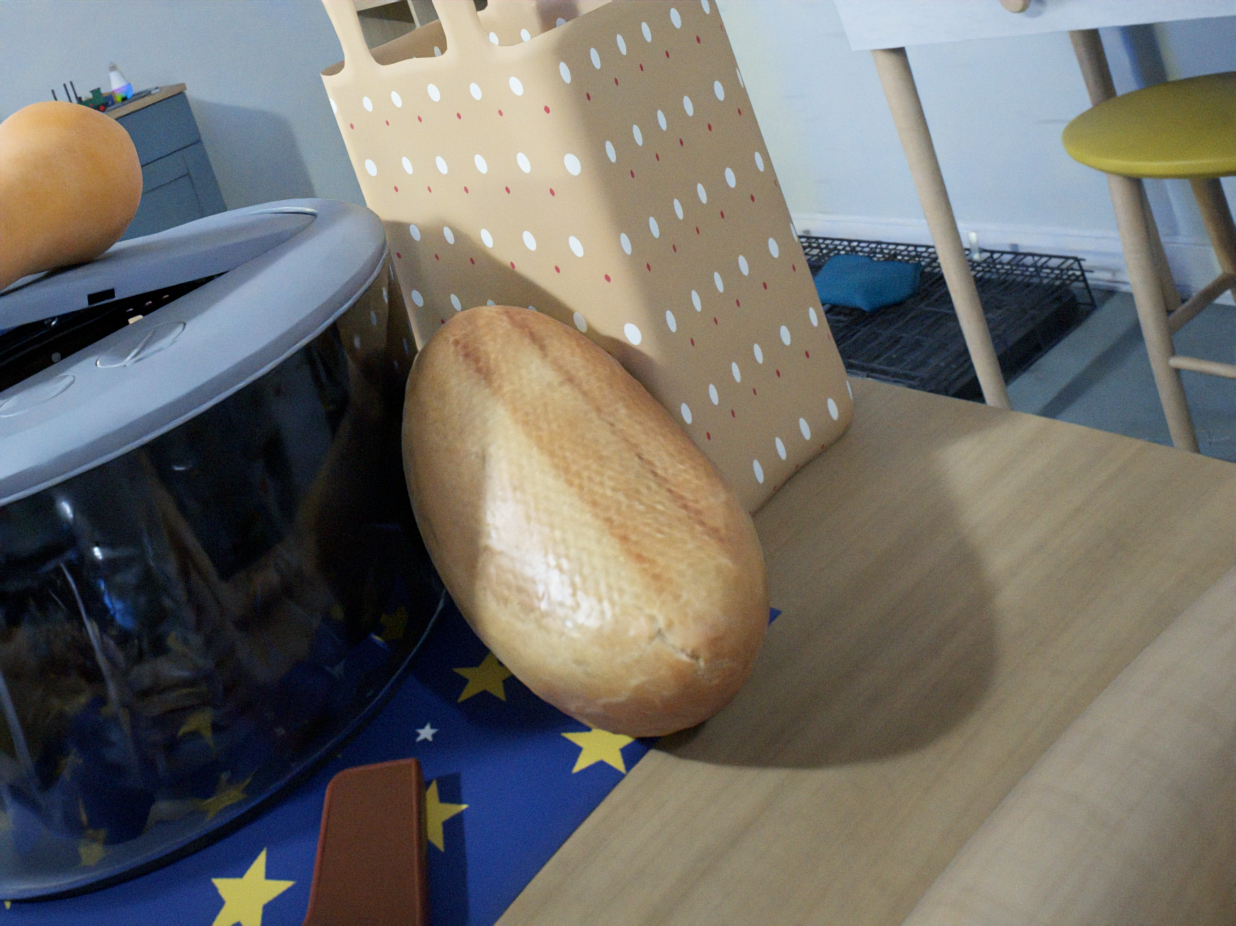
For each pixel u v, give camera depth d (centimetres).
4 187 42.5
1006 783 30.4
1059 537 37.5
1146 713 28.1
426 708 39.8
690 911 29.7
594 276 43.4
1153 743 27.5
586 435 37.2
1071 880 25.4
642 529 34.1
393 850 33.0
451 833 34.3
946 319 203.6
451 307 53.1
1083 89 192.8
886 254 215.9
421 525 39.1
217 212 331.3
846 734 32.9
